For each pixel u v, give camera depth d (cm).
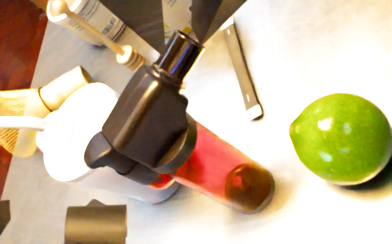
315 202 29.5
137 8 13.5
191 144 24.5
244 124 35.6
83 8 47.1
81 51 54.8
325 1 35.7
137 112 22.4
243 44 39.1
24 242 46.4
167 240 35.5
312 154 25.5
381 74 30.4
